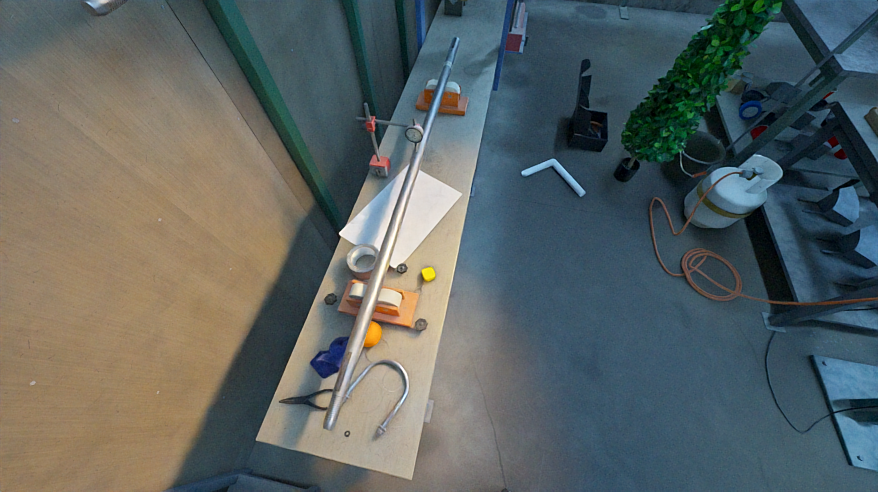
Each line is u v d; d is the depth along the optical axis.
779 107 2.276
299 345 0.849
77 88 0.589
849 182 2.027
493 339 1.628
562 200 2.074
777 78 2.747
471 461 1.370
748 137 2.120
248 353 1.235
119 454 0.797
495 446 1.397
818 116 2.230
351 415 0.768
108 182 0.666
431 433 1.421
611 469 1.358
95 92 0.617
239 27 0.860
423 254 0.988
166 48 0.732
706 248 1.901
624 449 1.394
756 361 1.580
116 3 0.445
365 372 0.806
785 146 2.079
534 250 1.888
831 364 1.556
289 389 0.796
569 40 3.026
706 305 1.724
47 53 0.542
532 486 1.328
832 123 1.539
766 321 1.673
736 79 2.271
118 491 0.812
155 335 0.835
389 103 2.333
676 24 3.185
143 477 0.876
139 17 0.667
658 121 1.680
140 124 0.707
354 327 0.752
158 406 0.883
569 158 2.261
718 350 1.606
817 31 1.619
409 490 1.319
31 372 0.598
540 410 1.468
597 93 2.629
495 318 1.682
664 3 3.272
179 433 0.972
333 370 0.803
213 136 0.900
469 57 1.520
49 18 0.537
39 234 0.574
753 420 1.452
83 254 0.646
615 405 1.480
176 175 0.812
